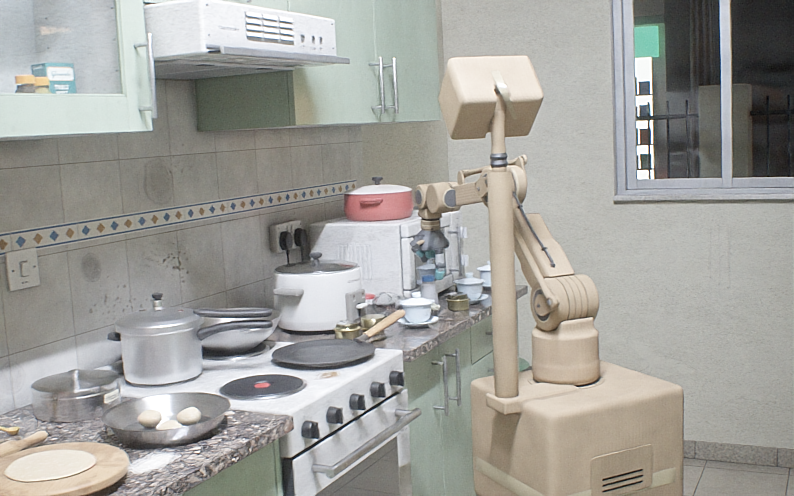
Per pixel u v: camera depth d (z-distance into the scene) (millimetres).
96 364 2222
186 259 2527
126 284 2315
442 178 4147
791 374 3667
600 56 3835
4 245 1969
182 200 2508
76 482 1440
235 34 1936
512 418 1986
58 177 2106
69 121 1707
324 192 3192
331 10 2575
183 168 2510
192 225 2549
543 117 3980
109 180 2256
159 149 2421
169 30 1873
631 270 3901
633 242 3881
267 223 2880
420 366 2511
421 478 2527
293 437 1890
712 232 3731
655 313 3880
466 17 4072
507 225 1911
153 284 2406
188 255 2535
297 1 2415
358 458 2003
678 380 3875
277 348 2439
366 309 2824
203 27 1840
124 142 2301
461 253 3242
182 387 2098
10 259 1974
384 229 2881
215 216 2641
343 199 3314
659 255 3840
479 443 2132
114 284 2276
